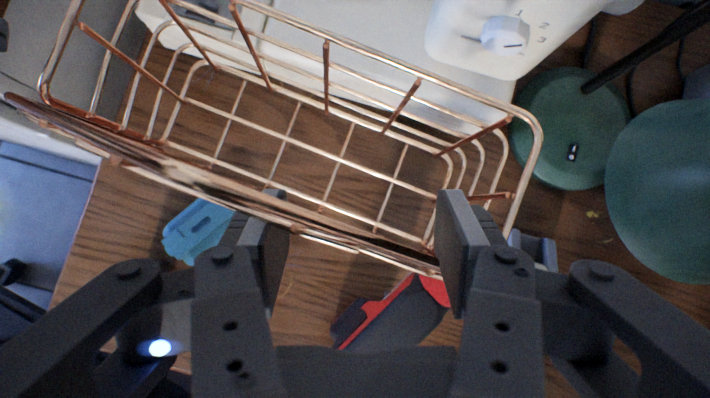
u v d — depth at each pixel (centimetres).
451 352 7.7
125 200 51.7
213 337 7.1
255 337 7.1
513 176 54.8
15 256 120.8
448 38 40.4
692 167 27.2
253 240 11.0
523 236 52.5
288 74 50.4
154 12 45.4
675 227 28.6
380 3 47.0
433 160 54.4
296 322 51.5
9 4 40.2
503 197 19.5
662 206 28.9
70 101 52.3
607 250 54.6
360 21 46.7
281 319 51.4
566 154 52.8
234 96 53.7
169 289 9.9
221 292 9.0
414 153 54.3
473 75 46.8
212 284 9.2
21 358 7.4
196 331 7.2
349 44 18.7
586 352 9.6
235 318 7.5
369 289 52.4
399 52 46.6
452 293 12.0
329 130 54.0
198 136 52.9
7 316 98.4
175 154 52.6
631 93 56.3
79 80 52.8
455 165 54.5
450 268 12.2
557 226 54.5
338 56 46.1
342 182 53.4
